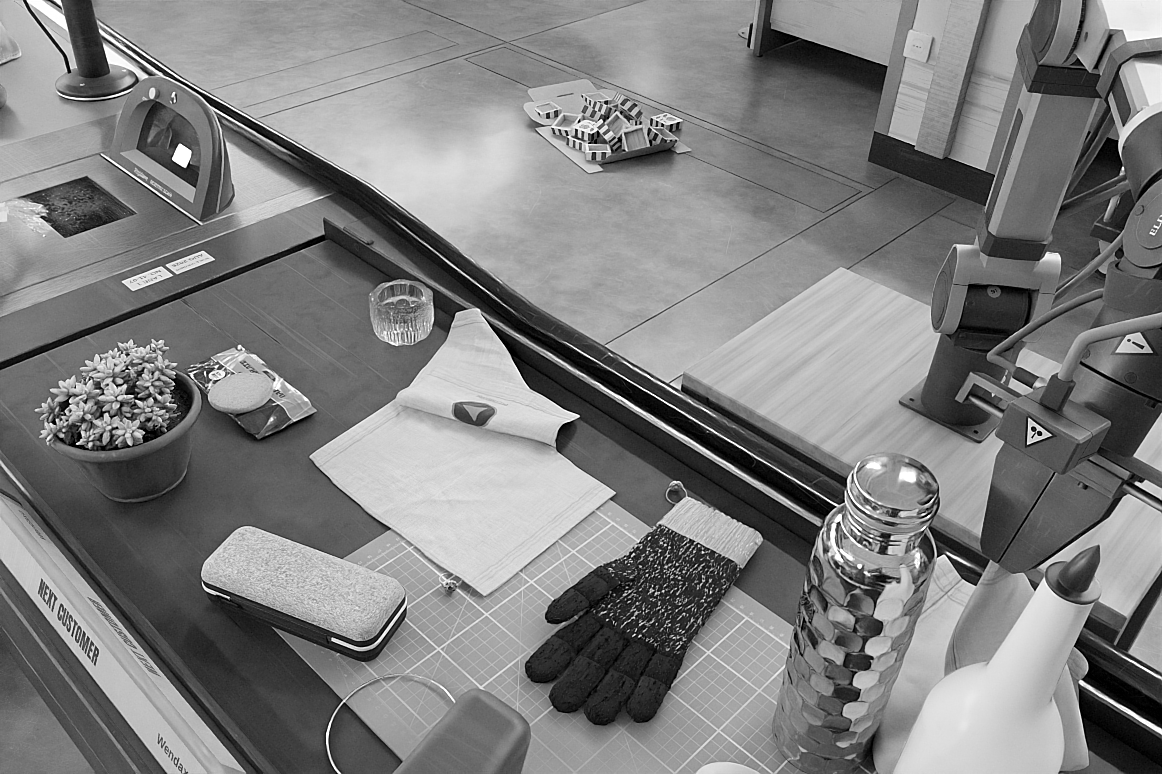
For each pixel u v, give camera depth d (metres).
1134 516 0.936
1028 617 0.544
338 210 1.376
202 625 0.830
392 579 0.816
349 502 0.945
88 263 1.251
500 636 0.828
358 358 1.118
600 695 0.775
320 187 1.425
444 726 0.257
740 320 2.754
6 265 1.240
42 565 0.812
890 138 3.457
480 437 1.019
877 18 3.892
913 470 0.611
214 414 1.036
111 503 0.933
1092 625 0.868
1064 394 0.557
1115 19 0.698
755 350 1.118
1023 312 0.949
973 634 0.680
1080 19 0.736
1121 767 0.758
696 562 0.882
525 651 0.817
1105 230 2.897
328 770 0.733
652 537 0.904
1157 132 0.618
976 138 3.248
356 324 1.168
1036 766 0.576
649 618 0.833
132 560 0.881
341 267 1.263
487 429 1.021
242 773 0.704
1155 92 0.649
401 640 0.821
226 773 0.678
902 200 3.334
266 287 1.222
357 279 1.243
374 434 1.017
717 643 0.830
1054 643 0.538
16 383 1.063
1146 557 0.896
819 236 3.128
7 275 1.223
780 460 0.976
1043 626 0.536
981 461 0.988
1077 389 0.606
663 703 0.784
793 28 4.162
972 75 3.172
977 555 0.922
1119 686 0.801
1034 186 0.877
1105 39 0.700
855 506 0.606
